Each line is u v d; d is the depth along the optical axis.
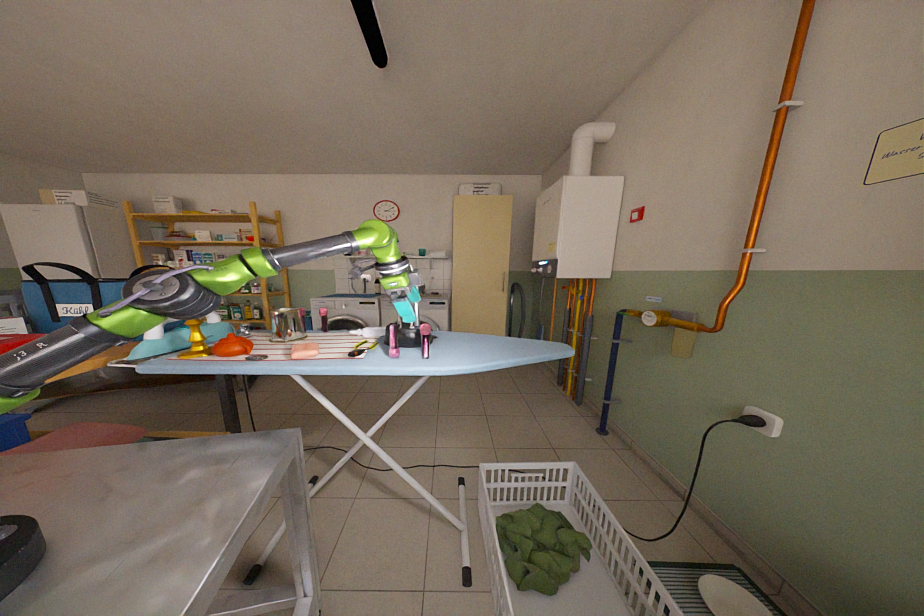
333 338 0.852
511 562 0.752
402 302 0.510
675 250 1.077
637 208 1.279
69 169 2.567
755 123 0.799
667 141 1.122
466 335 0.904
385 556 0.817
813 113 0.671
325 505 0.994
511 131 1.826
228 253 2.826
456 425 1.512
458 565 0.794
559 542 0.821
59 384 1.741
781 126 0.704
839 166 0.625
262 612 0.619
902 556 0.533
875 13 0.575
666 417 1.112
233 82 1.363
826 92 0.648
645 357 1.233
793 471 0.702
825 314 0.645
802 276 0.688
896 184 0.545
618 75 1.300
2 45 1.144
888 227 0.555
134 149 2.131
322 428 1.477
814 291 0.665
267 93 1.446
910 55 0.530
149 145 2.061
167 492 0.408
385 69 1.269
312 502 1.006
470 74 1.298
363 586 0.740
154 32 1.077
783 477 0.723
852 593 0.598
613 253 1.467
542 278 2.376
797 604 0.686
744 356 0.821
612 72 1.280
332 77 1.324
